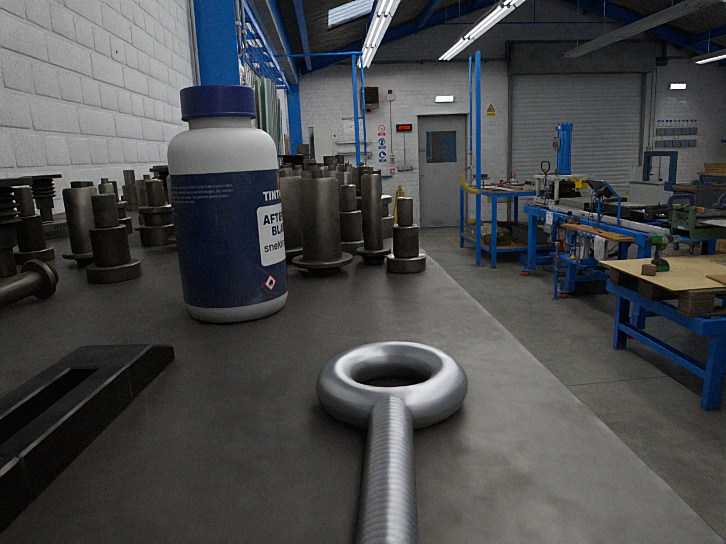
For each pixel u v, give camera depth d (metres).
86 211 0.451
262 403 0.182
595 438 0.149
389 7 4.962
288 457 0.147
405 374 0.193
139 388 0.192
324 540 0.114
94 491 0.134
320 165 0.942
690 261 3.212
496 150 9.462
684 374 3.094
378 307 0.291
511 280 5.587
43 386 0.168
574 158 9.548
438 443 0.151
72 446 0.148
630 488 0.125
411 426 0.145
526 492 0.127
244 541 0.114
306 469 0.141
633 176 9.282
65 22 1.157
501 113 9.319
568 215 4.591
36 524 0.121
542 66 8.852
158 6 1.870
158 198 0.558
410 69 9.036
